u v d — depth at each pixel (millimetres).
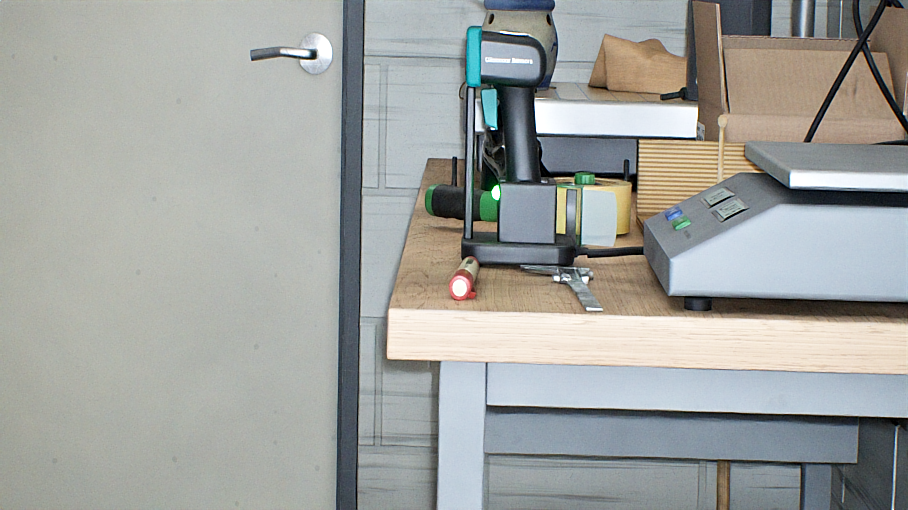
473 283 1997
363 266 3804
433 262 2181
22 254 3902
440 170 3165
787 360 1882
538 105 2880
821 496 3347
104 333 3916
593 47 3758
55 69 3866
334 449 3933
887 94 2523
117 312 3911
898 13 2630
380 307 3811
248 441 3934
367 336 3816
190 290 3905
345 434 3835
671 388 1921
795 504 3840
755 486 3838
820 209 1895
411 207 3792
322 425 3929
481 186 2698
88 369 3923
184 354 3918
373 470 3842
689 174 2532
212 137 3876
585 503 3844
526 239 2161
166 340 3916
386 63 3770
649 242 2121
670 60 3082
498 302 1932
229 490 3944
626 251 2201
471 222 2178
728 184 2143
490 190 2682
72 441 3937
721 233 1901
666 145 2529
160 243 3897
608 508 3845
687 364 1883
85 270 3904
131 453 3938
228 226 3892
